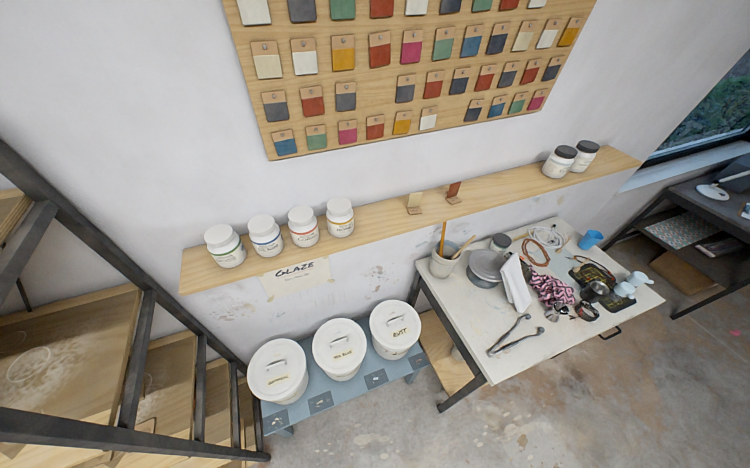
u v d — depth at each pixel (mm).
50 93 459
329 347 1225
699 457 1480
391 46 586
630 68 925
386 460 1464
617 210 1900
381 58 588
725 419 1601
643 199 1933
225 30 482
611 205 1788
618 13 751
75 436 456
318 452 1485
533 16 653
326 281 1188
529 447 1505
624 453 1490
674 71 1023
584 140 1031
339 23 522
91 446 499
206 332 1092
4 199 505
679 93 1140
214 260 757
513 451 1493
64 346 669
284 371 1155
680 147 2074
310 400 1296
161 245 753
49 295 738
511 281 1081
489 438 1532
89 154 541
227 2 446
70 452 529
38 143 500
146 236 717
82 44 432
